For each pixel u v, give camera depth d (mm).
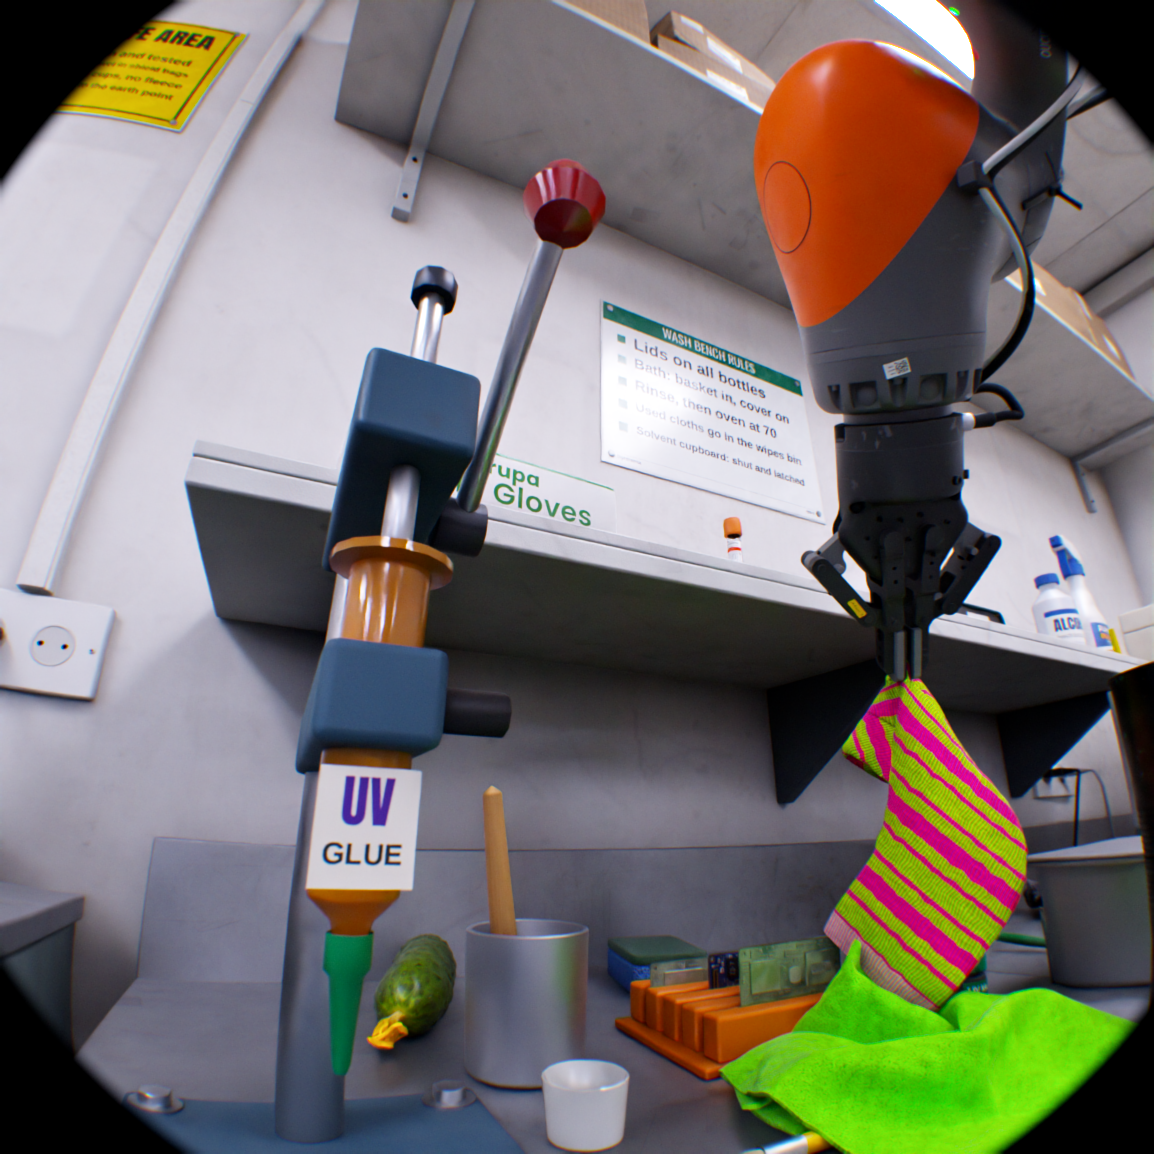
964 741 1002
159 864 450
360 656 159
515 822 627
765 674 759
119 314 615
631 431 892
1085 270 1769
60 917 358
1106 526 1660
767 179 328
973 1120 204
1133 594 1598
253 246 720
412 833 156
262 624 583
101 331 600
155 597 546
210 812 508
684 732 757
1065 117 270
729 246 1082
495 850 325
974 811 344
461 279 853
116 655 515
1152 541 1612
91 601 519
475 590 494
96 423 555
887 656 401
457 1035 362
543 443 816
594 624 576
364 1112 218
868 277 302
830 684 738
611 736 710
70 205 624
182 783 506
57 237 606
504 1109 258
